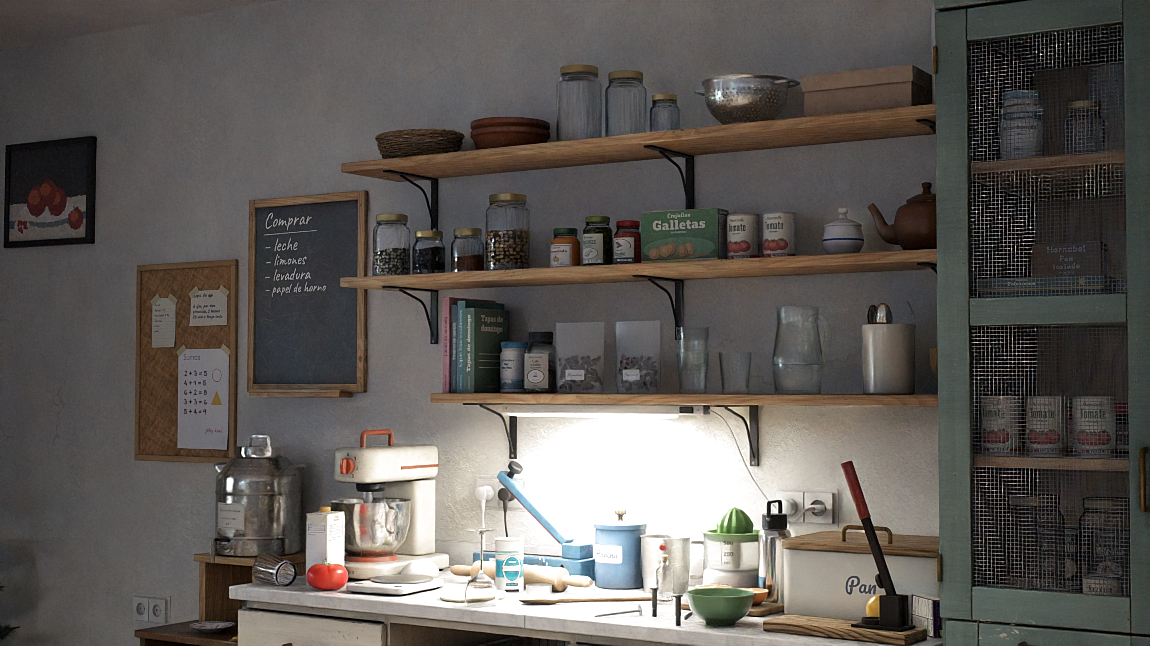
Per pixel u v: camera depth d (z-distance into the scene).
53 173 5.064
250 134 4.620
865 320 3.560
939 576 2.847
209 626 4.244
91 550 4.931
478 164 3.962
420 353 4.249
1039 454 2.867
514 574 3.624
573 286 3.990
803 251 3.649
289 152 4.534
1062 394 3.301
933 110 3.240
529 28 4.091
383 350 4.319
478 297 4.151
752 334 3.713
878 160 3.557
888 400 3.272
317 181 4.472
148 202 4.845
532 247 4.062
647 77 3.893
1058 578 2.752
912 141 3.515
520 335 4.073
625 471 3.888
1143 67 2.690
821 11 3.645
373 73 4.373
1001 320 2.809
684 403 3.533
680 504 3.802
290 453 4.492
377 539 3.869
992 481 3.066
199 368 4.684
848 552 3.190
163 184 4.812
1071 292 2.757
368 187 4.369
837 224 3.422
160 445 4.764
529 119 3.878
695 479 3.782
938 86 2.887
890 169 3.540
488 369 3.926
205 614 4.309
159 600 4.741
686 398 3.530
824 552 3.218
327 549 3.752
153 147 4.842
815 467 3.614
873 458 3.539
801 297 3.648
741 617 3.128
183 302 4.732
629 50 3.924
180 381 4.725
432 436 4.217
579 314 3.977
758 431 3.692
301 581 3.843
